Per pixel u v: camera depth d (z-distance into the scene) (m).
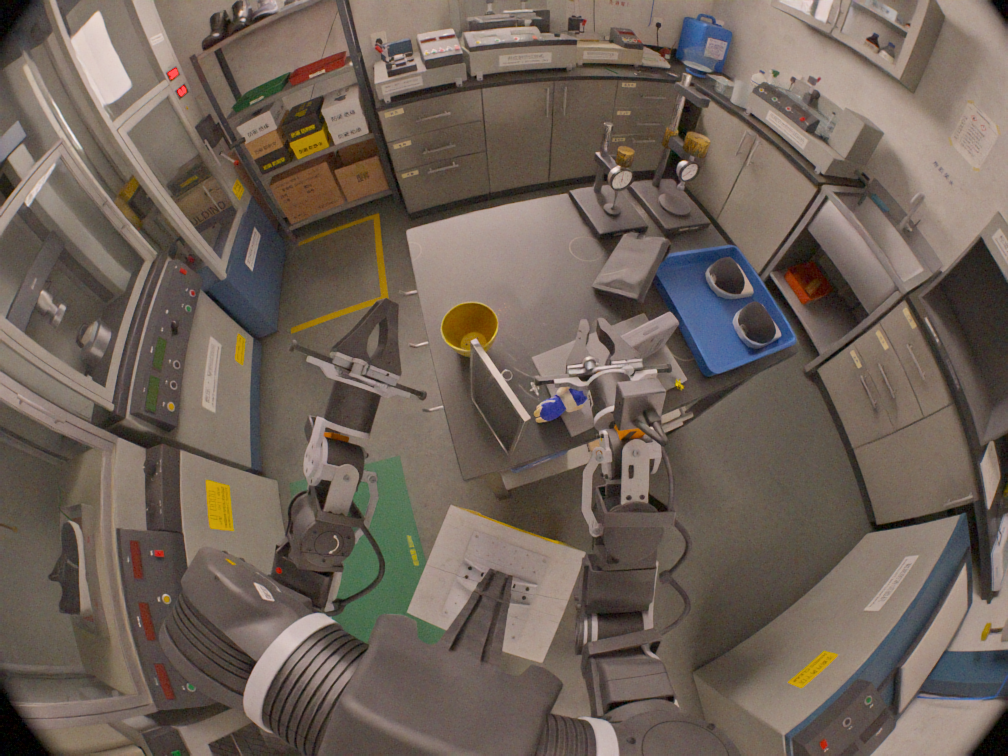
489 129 1.535
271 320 1.576
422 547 1.205
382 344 0.389
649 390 0.294
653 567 0.309
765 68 1.280
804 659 0.573
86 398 0.472
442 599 0.733
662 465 1.315
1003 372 0.397
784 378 1.455
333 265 1.842
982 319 0.506
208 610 0.118
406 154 1.522
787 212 1.271
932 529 0.570
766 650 0.759
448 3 1.139
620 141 1.782
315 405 1.467
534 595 0.727
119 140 0.464
